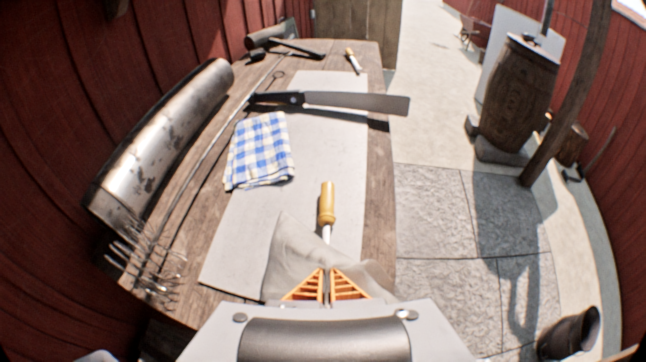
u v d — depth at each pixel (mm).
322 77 645
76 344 163
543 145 1047
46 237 176
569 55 1256
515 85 1033
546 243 954
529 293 782
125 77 363
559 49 1049
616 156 732
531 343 576
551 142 957
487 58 1728
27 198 138
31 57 100
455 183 1361
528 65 893
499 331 698
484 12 3145
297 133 471
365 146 438
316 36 2299
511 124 1192
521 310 733
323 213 319
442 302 881
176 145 399
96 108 295
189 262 294
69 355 124
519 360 537
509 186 1306
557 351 368
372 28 2154
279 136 446
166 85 504
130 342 335
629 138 523
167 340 326
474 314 802
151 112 371
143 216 347
